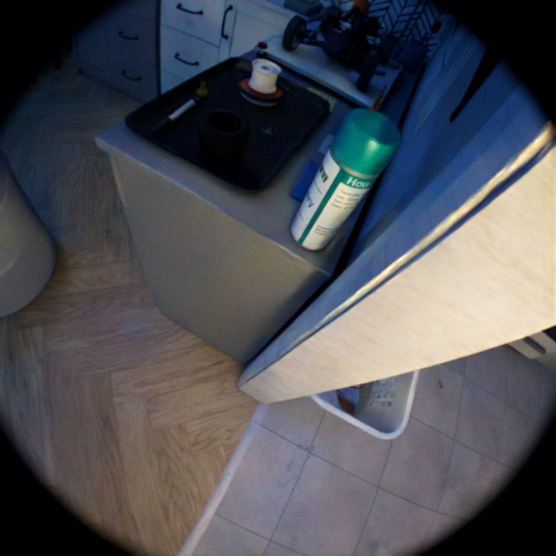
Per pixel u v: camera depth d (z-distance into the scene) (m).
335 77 0.661
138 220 0.574
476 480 1.098
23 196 0.821
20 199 0.788
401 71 0.908
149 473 0.847
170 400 0.974
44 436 0.801
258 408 1.038
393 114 0.704
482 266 0.179
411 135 0.510
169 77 1.410
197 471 0.889
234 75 0.588
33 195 1.189
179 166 0.421
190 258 0.593
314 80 0.643
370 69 0.600
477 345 0.240
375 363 0.360
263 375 0.692
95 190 1.292
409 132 0.552
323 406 0.863
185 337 1.092
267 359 0.622
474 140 0.175
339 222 0.355
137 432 0.896
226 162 0.448
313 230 0.370
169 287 0.806
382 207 0.416
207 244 0.514
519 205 0.138
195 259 0.586
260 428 1.008
